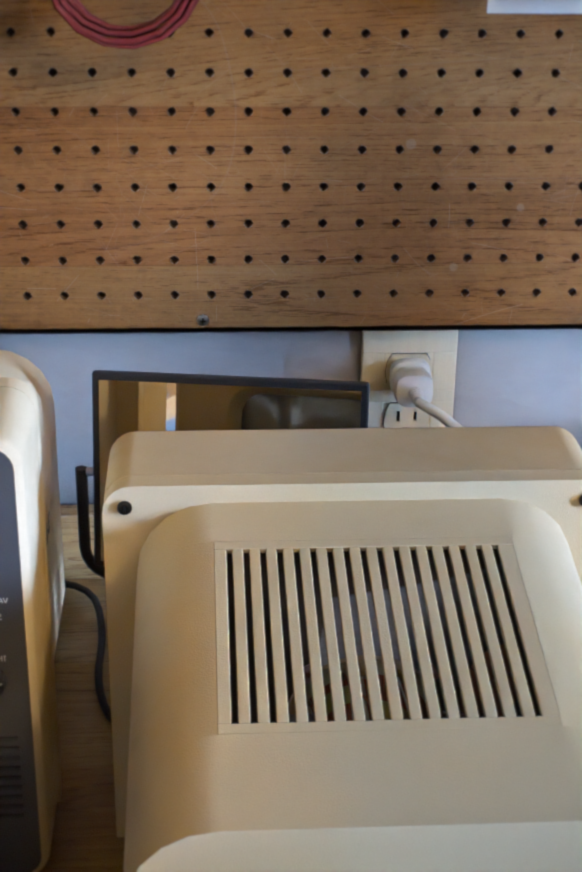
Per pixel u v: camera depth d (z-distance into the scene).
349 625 0.681
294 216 1.002
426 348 1.072
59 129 0.968
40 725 0.769
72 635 1.044
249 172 0.988
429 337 1.068
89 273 1.010
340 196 0.998
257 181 0.991
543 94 0.978
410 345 1.070
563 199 1.009
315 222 1.005
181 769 0.613
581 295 1.038
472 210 1.008
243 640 0.672
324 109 1.001
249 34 0.977
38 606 0.763
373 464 0.773
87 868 0.827
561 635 0.682
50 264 1.006
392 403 1.088
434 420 1.096
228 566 0.755
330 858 0.592
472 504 0.757
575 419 1.108
